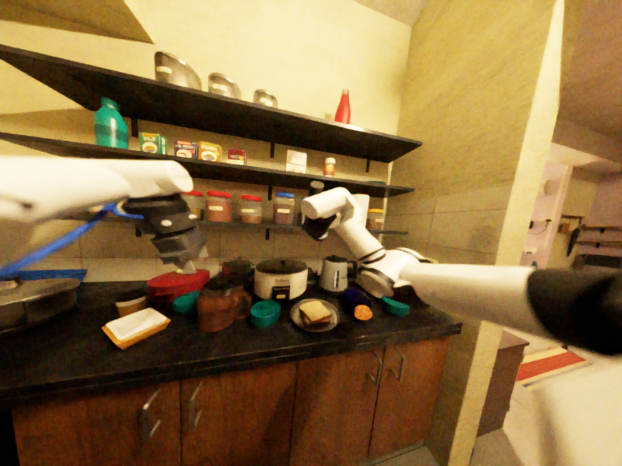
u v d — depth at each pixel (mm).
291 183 724
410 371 530
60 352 334
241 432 407
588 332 107
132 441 345
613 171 2046
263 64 724
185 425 369
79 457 324
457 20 625
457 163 589
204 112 579
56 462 316
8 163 107
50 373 290
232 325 448
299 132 674
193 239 313
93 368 304
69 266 655
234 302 430
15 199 79
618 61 979
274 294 547
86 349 345
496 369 631
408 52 881
